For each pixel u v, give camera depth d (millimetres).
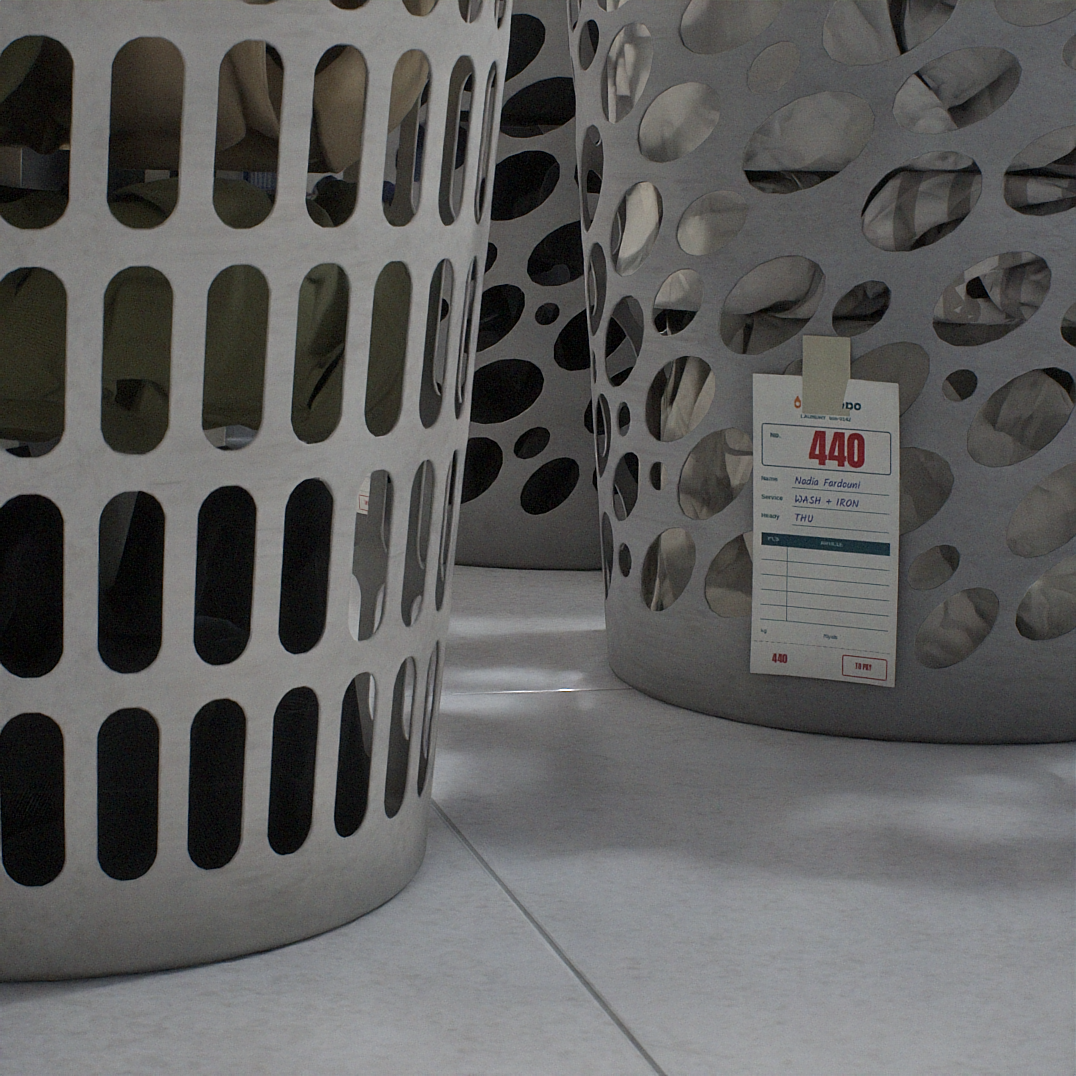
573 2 1602
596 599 1579
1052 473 1185
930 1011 794
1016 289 1151
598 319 1377
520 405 1729
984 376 1141
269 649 817
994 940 872
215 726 854
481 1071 735
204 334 775
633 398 1252
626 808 1055
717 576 1262
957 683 1175
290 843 889
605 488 1307
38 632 868
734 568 1262
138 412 805
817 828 1027
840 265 1146
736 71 1154
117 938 806
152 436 836
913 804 1068
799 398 1167
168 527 783
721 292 1184
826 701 1194
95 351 759
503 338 1656
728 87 1159
